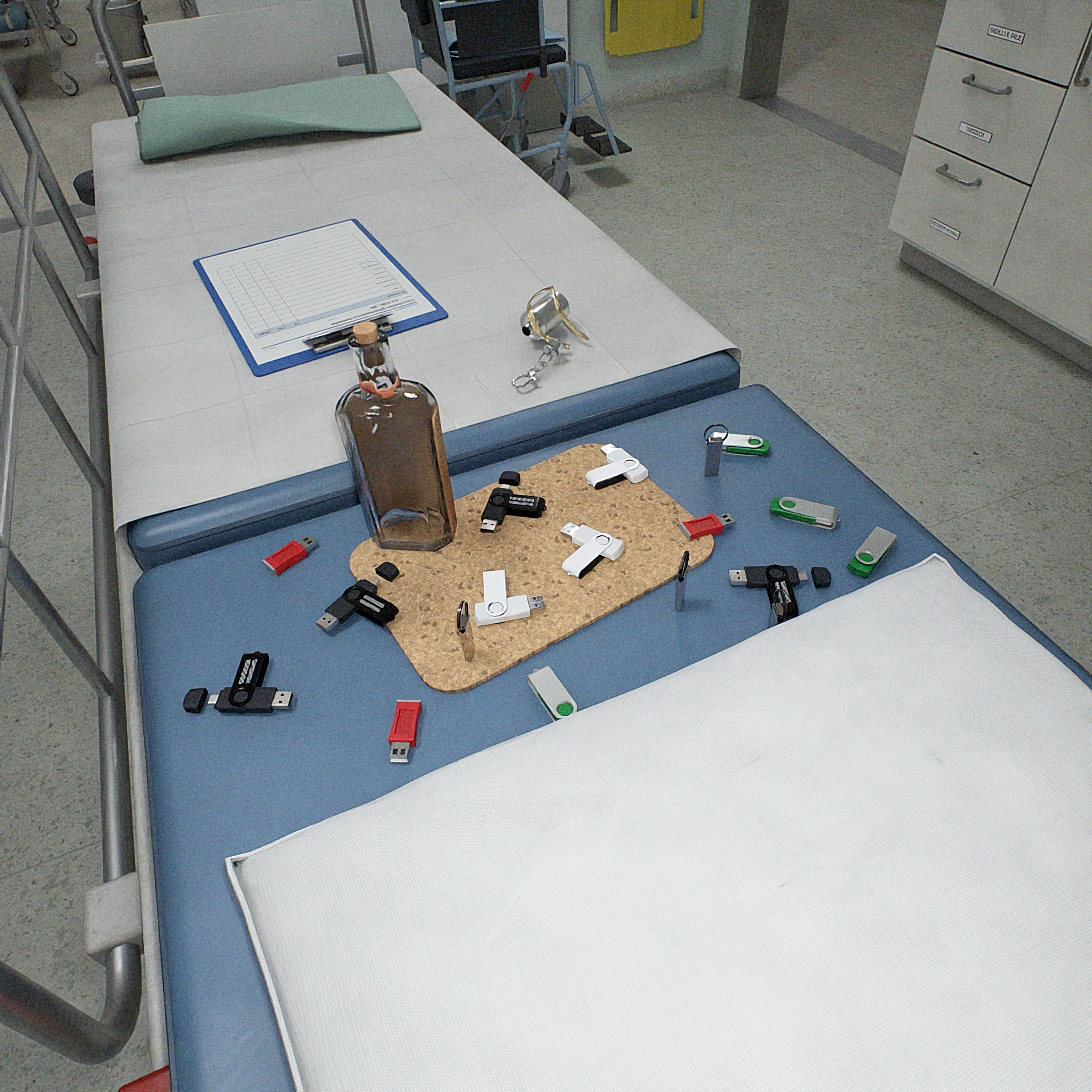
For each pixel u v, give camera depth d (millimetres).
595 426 797
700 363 830
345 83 1511
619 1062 306
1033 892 340
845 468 704
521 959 335
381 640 593
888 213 2935
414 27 2907
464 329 900
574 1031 316
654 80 3843
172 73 1541
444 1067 318
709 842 363
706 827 369
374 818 406
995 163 2159
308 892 386
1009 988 311
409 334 898
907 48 4353
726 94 3963
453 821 389
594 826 371
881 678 429
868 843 359
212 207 1179
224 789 514
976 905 336
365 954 354
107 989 541
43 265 1018
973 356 2264
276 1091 397
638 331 878
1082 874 346
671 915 340
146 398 829
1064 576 1680
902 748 394
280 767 523
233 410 810
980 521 1805
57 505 2003
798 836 363
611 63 3712
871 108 3721
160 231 1127
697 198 3110
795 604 585
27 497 2030
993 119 2124
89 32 5551
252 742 537
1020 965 317
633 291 937
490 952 339
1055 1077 292
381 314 905
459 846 376
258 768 523
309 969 362
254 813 501
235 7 2968
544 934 340
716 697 431
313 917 376
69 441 862
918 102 3747
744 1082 298
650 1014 316
